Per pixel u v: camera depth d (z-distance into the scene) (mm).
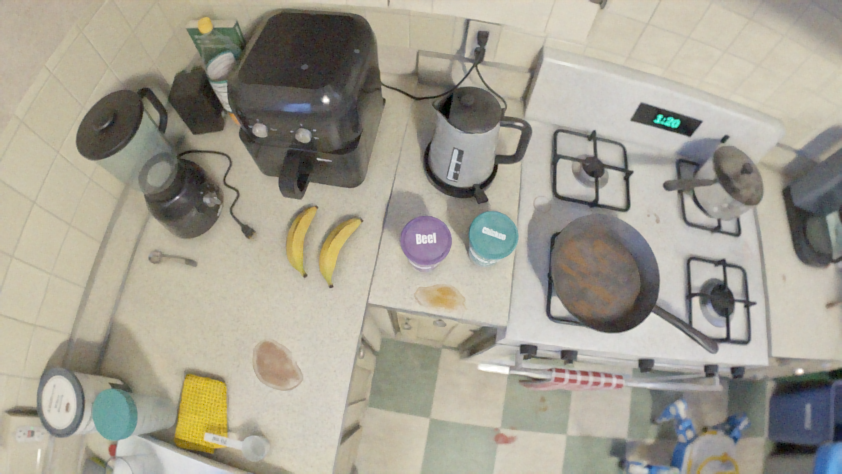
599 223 846
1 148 452
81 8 547
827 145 848
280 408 740
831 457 600
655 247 903
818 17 540
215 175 933
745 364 796
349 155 773
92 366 721
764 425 1516
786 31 609
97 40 613
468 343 1395
